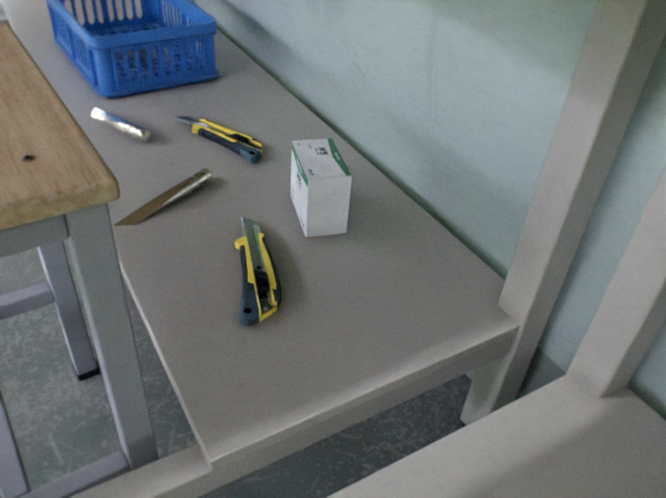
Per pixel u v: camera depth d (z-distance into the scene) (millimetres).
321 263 668
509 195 668
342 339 580
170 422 742
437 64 715
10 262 951
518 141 635
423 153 786
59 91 960
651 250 459
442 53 702
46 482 670
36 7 1264
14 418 731
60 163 358
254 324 588
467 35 659
